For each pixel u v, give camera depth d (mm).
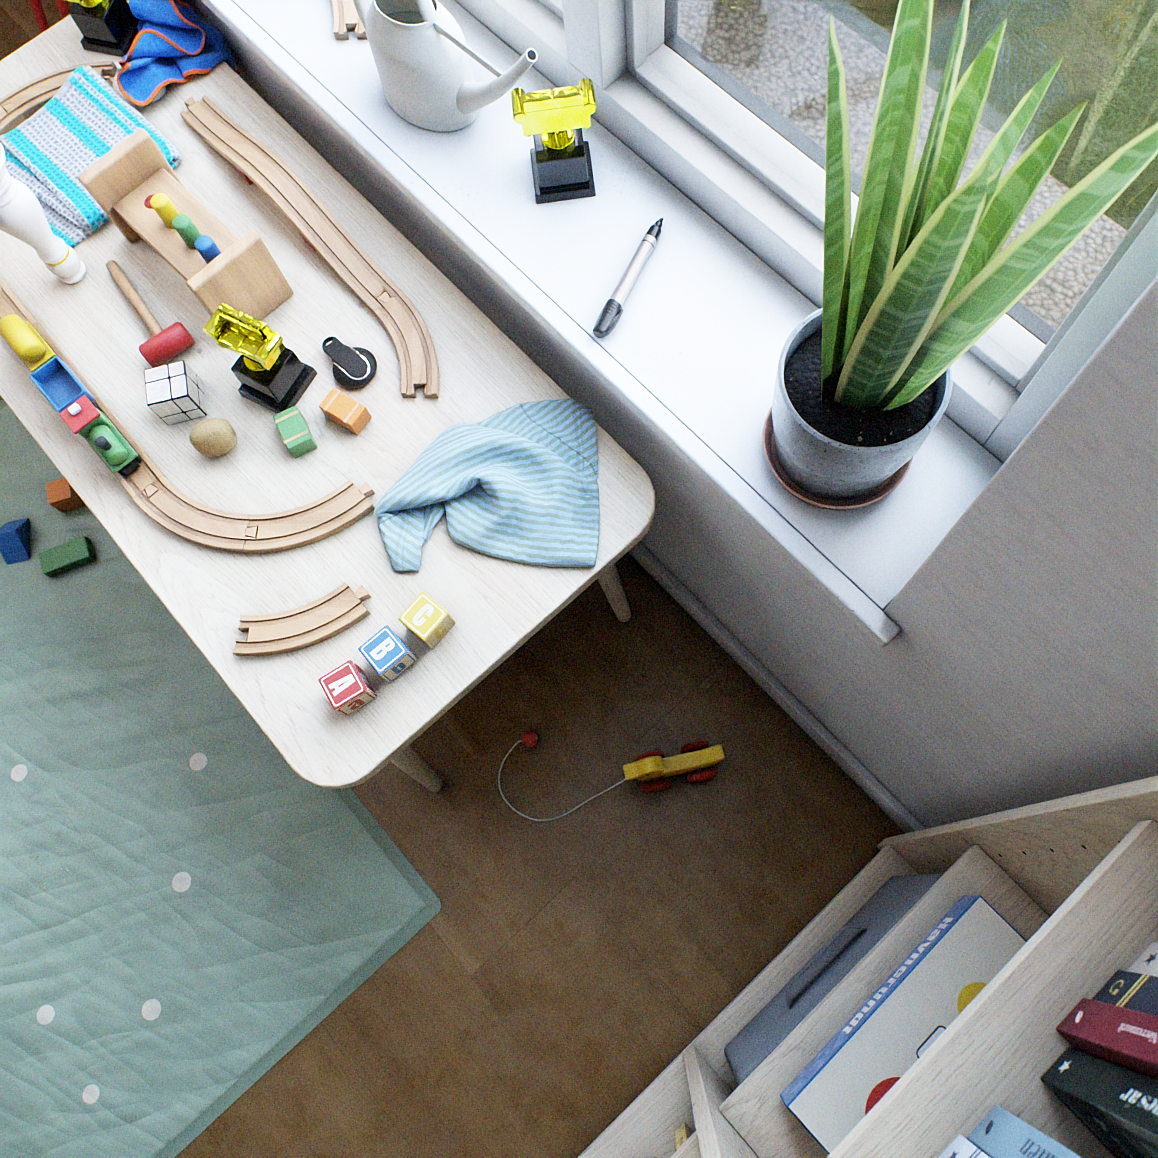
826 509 933
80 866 1410
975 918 900
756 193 992
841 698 1201
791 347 842
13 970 1371
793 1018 1042
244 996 1341
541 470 1062
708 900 1349
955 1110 584
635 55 1019
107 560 1560
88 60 1318
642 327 1009
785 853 1362
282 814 1416
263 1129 1293
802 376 838
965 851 1025
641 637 1473
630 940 1339
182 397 1087
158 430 1132
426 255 1296
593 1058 1296
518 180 1077
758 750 1409
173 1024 1335
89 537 1575
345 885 1379
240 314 1023
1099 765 770
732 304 1011
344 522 1067
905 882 1160
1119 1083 511
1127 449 496
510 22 1100
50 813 1438
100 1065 1325
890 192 569
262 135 1259
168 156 1232
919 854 1193
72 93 1269
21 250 1225
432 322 1155
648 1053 1293
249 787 1432
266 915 1373
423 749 1439
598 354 1002
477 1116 1282
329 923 1364
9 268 1217
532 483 1065
